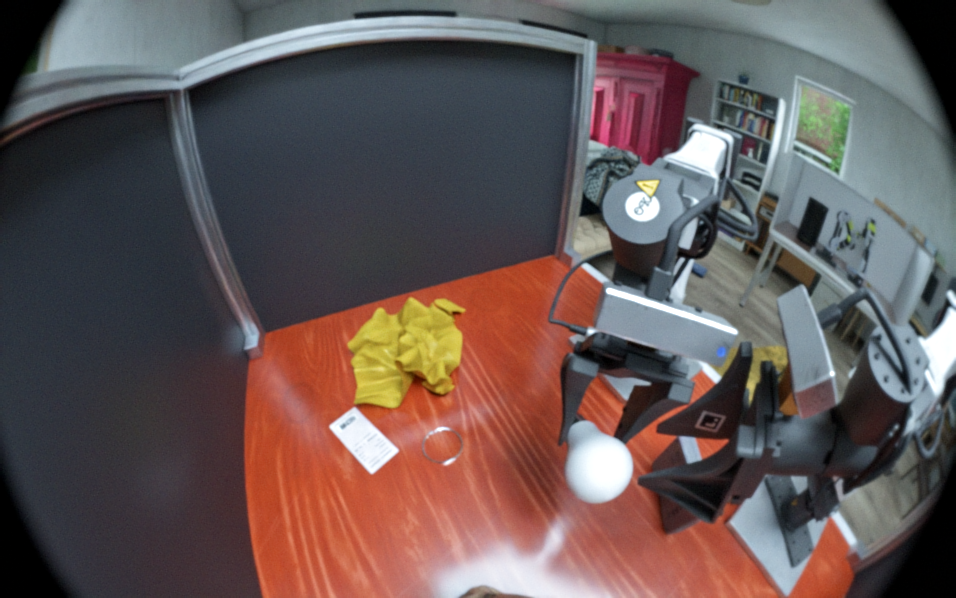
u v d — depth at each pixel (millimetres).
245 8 1646
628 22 3099
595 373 205
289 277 616
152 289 270
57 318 87
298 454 431
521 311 727
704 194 225
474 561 320
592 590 273
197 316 393
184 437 260
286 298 637
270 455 420
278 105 422
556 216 851
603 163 1879
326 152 515
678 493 185
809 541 185
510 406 525
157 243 292
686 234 215
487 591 239
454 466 437
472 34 457
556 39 523
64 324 96
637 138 3421
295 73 402
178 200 361
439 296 772
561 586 284
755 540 247
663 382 207
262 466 401
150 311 258
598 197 1867
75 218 114
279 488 377
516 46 533
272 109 420
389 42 441
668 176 185
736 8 1283
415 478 419
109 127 147
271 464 407
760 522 268
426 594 279
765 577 194
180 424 262
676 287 453
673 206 178
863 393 70
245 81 364
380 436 473
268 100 407
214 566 183
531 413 513
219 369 429
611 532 338
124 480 122
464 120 596
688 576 253
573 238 871
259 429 456
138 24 341
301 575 273
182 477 220
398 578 295
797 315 120
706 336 150
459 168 655
